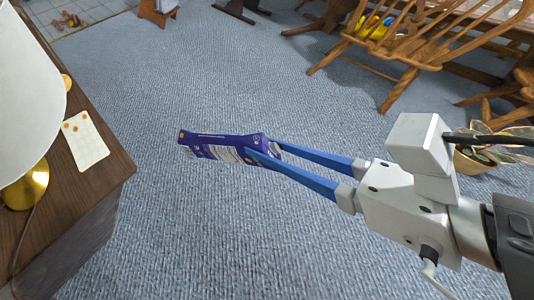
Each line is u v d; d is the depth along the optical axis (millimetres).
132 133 1452
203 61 1967
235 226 1049
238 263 950
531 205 175
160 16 2338
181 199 1146
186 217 1086
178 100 1644
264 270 930
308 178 268
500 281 875
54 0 3112
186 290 896
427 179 207
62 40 2329
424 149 189
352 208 232
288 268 931
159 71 1895
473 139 194
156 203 1138
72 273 838
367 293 867
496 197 185
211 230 1042
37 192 541
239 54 2018
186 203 1131
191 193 1165
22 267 449
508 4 1295
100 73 1910
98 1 3019
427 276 173
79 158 615
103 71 1928
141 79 1831
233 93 1671
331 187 250
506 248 160
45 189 552
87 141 653
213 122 1487
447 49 1390
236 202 1124
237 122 1478
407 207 206
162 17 2322
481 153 1130
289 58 1944
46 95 329
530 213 170
